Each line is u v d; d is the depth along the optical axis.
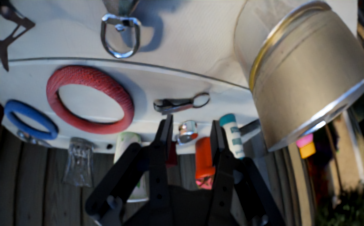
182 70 0.140
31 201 0.213
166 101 0.165
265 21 0.061
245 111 0.232
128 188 0.084
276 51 0.056
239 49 0.096
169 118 0.127
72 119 0.155
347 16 0.050
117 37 0.090
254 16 0.069
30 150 0.274
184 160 0.520
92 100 0.146
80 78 0.095
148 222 0.057
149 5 0.076
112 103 0.158
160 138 0.106
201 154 0.304
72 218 0.275
